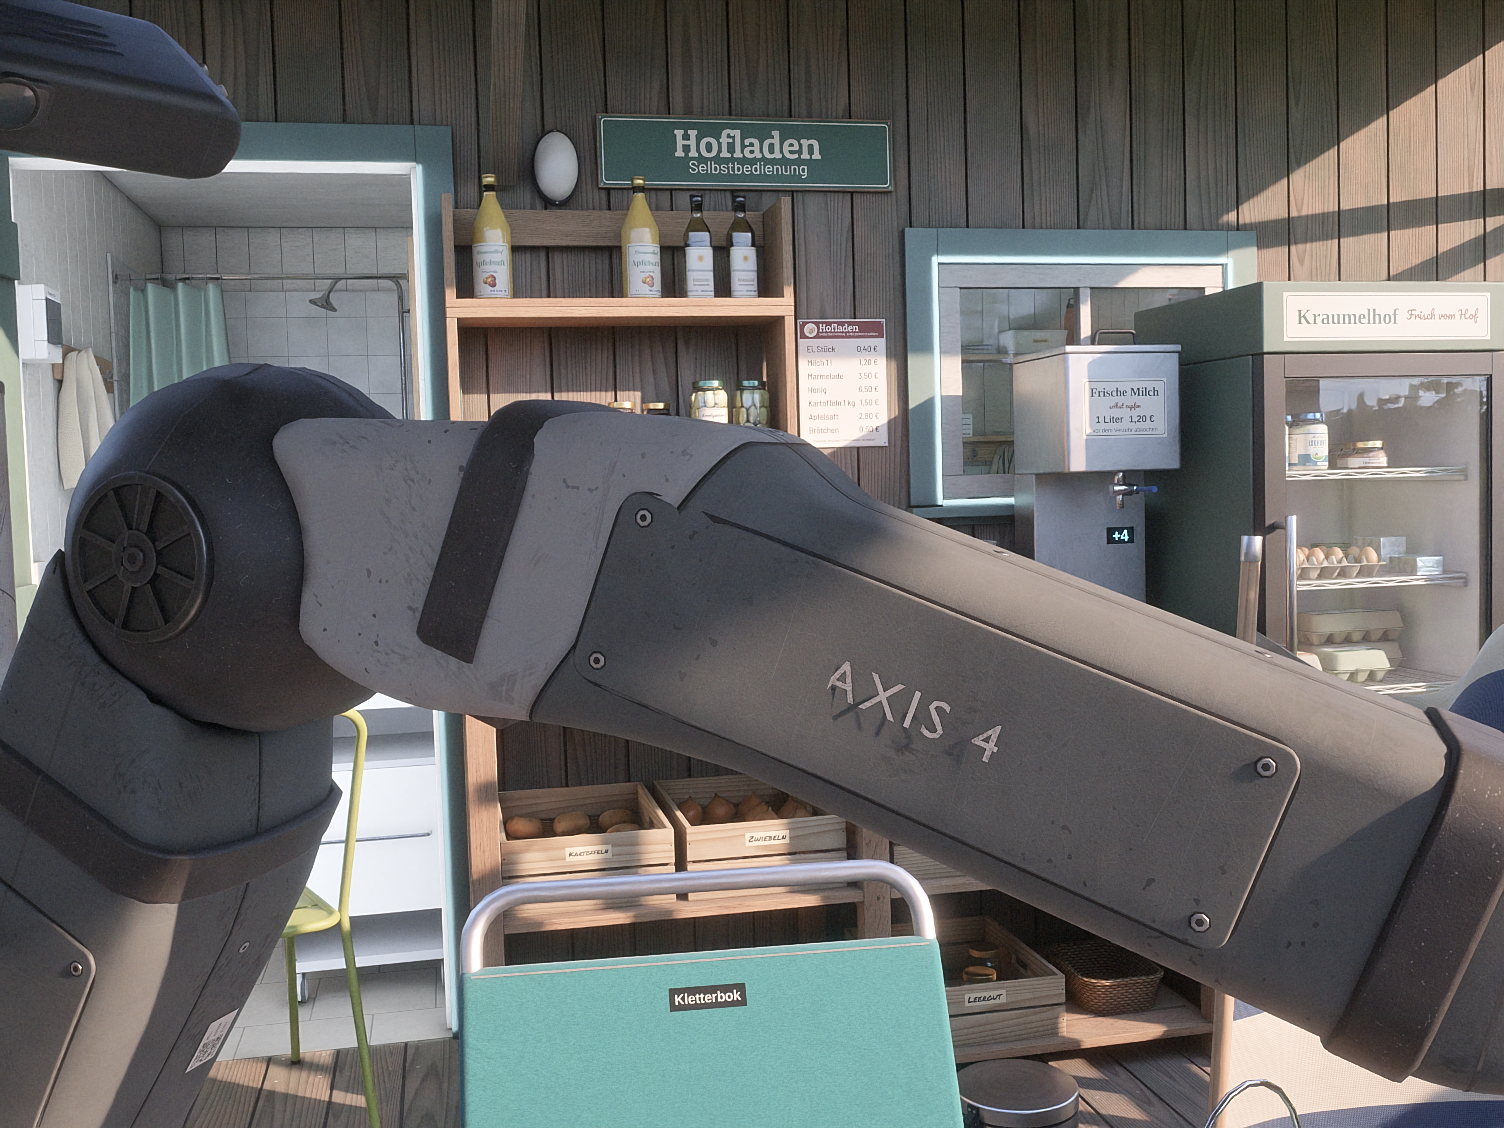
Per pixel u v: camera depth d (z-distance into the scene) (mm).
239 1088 3052
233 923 397
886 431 3447
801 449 339
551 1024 1346
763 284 3371
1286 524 2929
